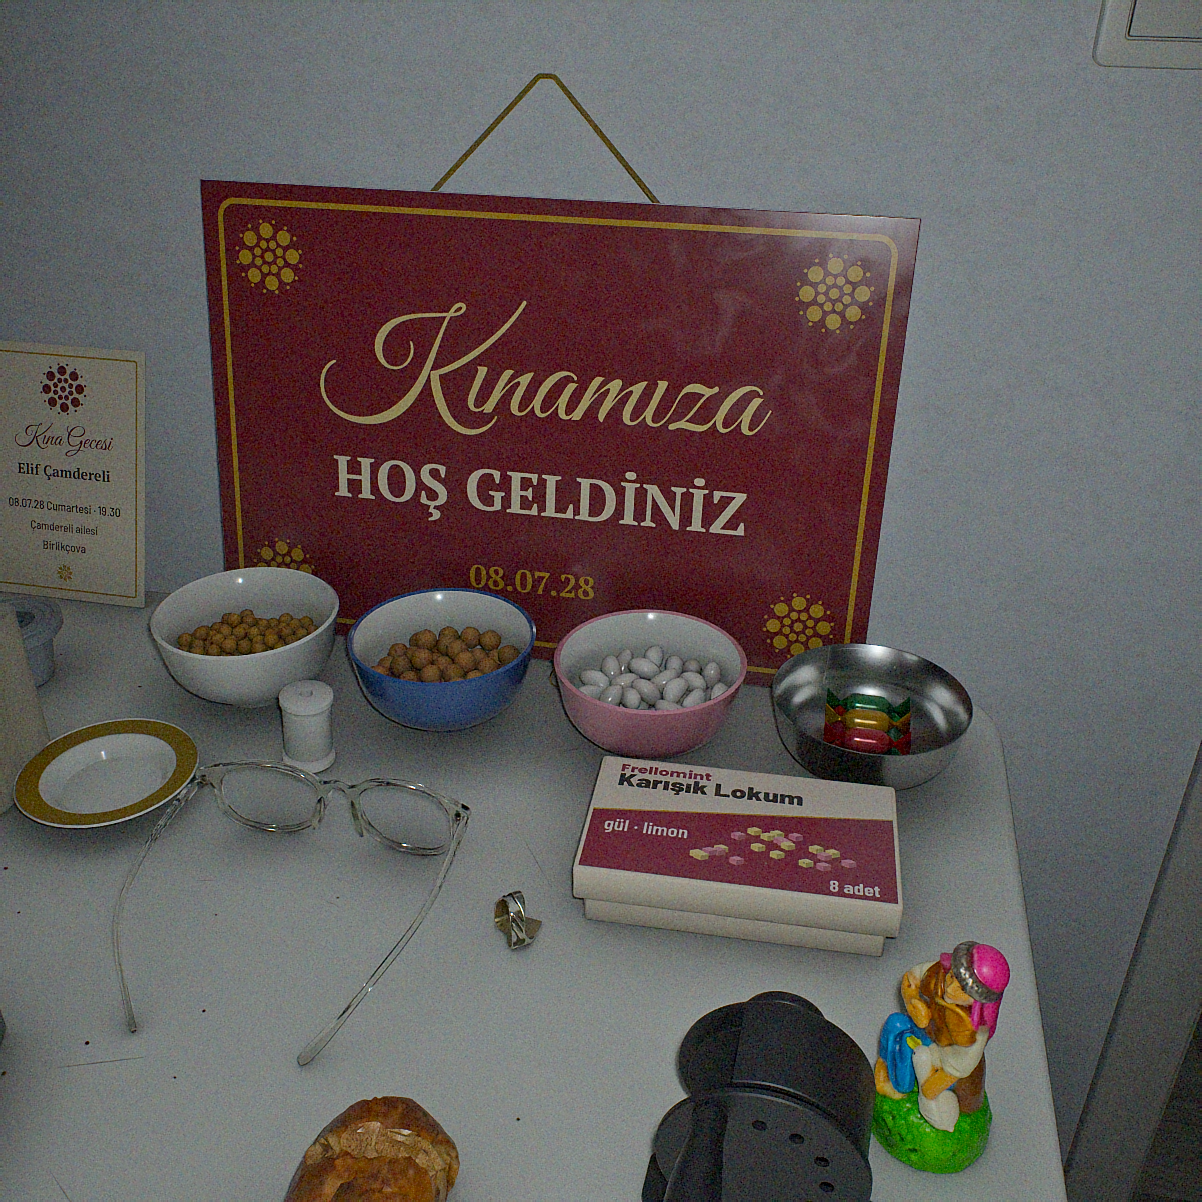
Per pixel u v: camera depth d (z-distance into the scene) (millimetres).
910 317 653
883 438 653
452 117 649
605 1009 505
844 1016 503
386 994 510
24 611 709
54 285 747
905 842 598
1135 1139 908
